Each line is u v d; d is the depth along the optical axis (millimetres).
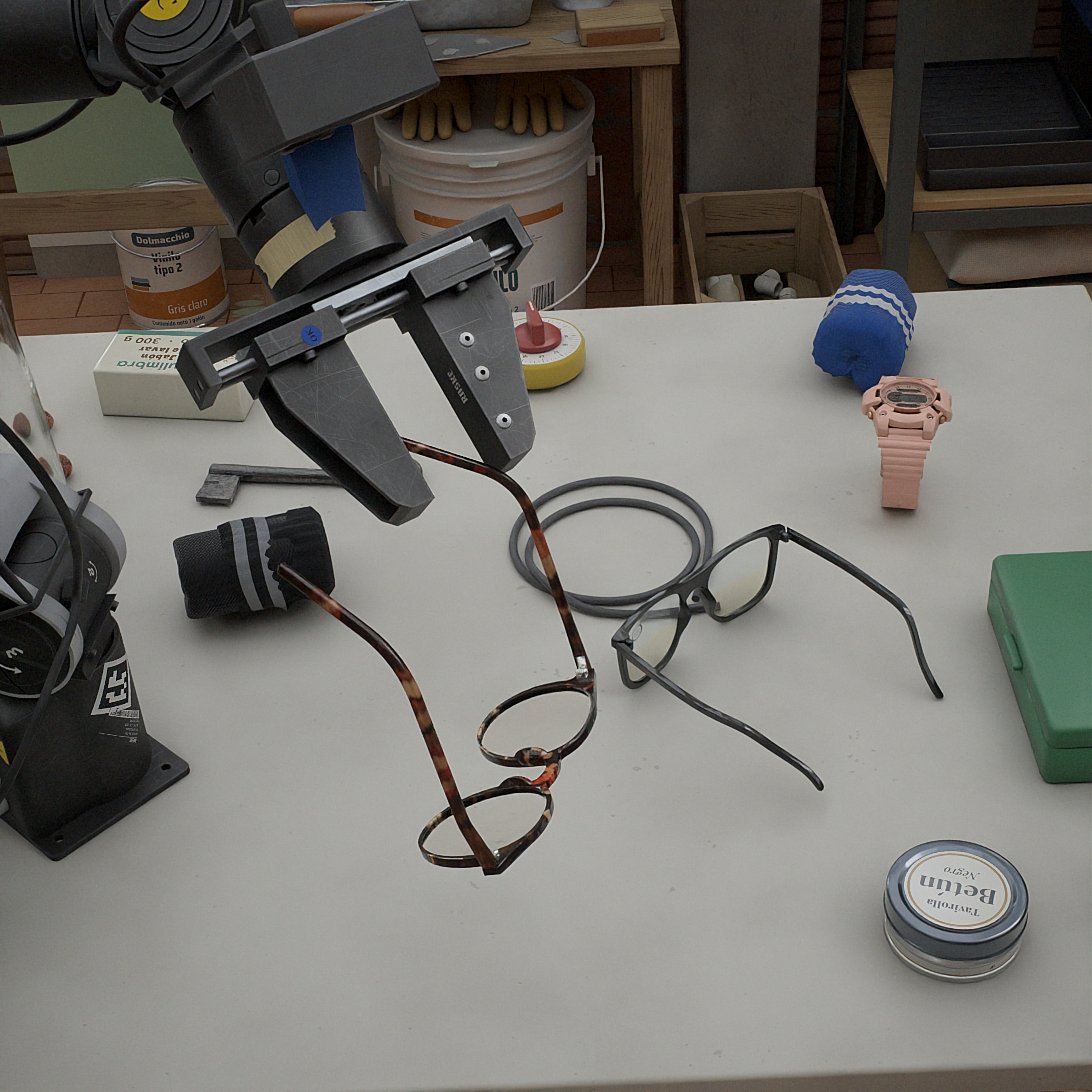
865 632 1090
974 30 2879
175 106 737
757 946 906
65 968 915
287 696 1069
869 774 997
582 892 939
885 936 907
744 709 1042
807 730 1026
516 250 766
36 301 3027
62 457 1247
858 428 1260
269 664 1092
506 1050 864
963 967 875
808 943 906
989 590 1089
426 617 1120
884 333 1259
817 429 1262
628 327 1381
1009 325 1358
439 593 1138
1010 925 872
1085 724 962
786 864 948
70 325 2960
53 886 959
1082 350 1326
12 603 899
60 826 985
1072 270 2646
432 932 923
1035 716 992
